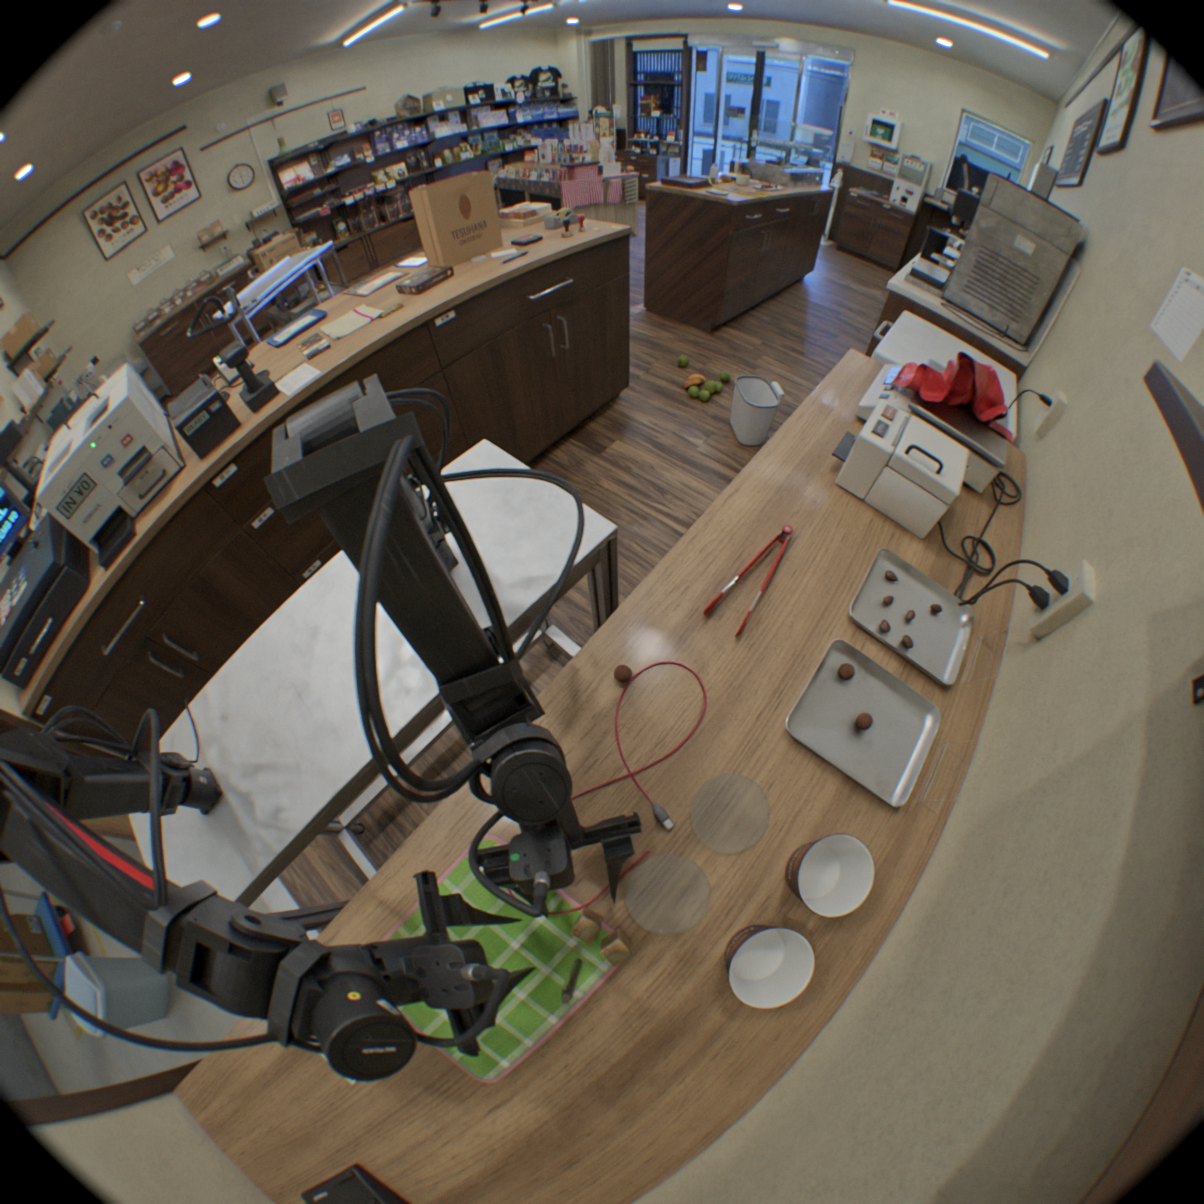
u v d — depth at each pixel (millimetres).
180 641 896
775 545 657
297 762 489
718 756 514
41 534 516
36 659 503
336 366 905
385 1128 261
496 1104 301
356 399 250
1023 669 475
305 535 1130
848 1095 218
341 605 601
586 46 2804
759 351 2382
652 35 2462
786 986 342
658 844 467
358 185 2963
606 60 2893
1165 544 245
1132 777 194
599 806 490
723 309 2305
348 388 253
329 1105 266
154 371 2506
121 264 1586
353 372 963
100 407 578
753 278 2333
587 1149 268
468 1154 254
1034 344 953
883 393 771
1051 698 378
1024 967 183
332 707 526
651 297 2520
